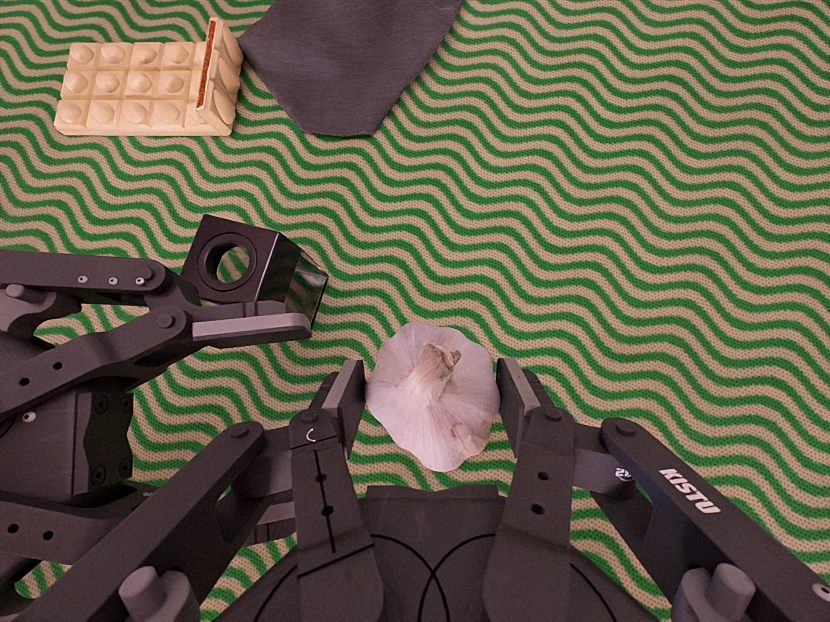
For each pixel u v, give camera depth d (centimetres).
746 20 25.2
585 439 9.8
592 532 20.1
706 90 24.4
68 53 27.8
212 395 22.6
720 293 22.0
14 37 28.3
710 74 24.6
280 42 24.5
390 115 25.4
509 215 23.6
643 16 25.7
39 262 11.5
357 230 24.0
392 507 7.3
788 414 20.6
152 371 13.2
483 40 26.1
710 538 6.5
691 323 21.8
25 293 11.3
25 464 10.4
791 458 20.2
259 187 25.0
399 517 7.1
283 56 25.0
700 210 23.0
